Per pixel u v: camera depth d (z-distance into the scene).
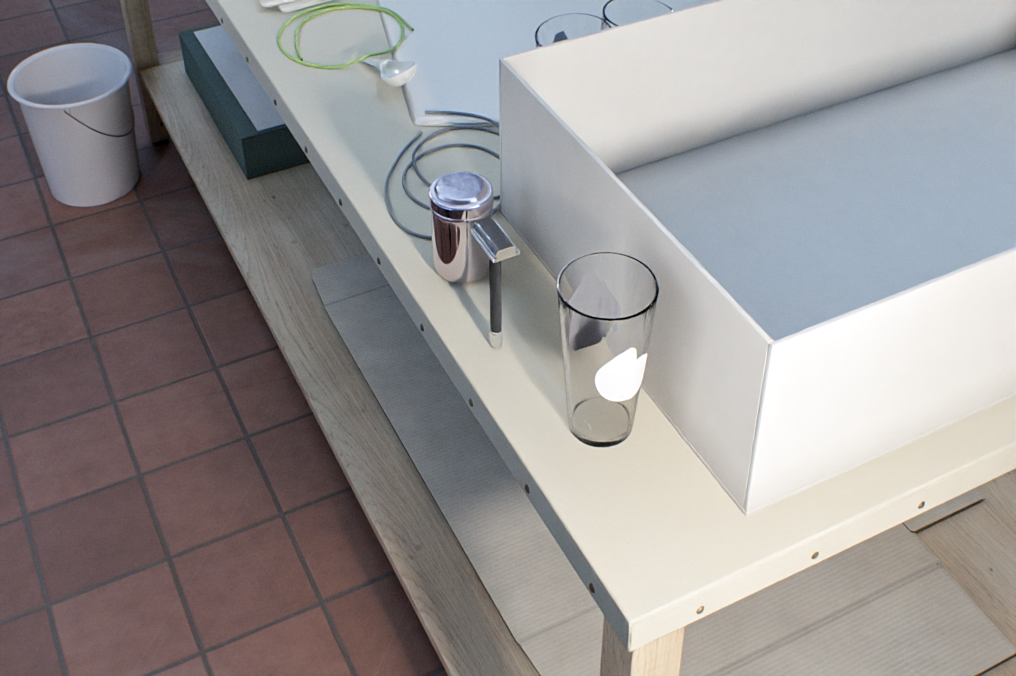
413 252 1.343
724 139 1.498
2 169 3.052
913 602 1.841
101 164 2.879
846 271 1.313
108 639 2.048
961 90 1.585
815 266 1.319
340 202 1.450
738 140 1.498
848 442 1.085
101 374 2.515
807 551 1.063
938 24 1.568
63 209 2.930
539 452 1.127
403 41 1.678
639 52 1.364
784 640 1.791
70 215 2.913
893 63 1.568
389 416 2.121
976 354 1.107
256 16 1.736
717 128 1.482
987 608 1.845
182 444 2.373
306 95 1.581
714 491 1.093
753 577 1.043
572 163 1.193
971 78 1.607
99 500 2.269
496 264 1.168
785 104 1.515
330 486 2.296
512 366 1.211
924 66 1.598
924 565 1.891
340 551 2.185
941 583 1.866
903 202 1.405
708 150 1.481
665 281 1.087
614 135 1.411
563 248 1.266
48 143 2.827
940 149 1.485
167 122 2.821
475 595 1.859
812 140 1.498
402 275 1.314
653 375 1.158
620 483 1.099
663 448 1.131
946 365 1.093
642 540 1.052
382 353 2.238
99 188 2.913
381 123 1.533
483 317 1.264
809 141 1.497
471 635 1.806
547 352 1.226
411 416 2.121
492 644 1.795
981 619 1.819
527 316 1.265
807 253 1.335
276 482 2.303
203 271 2.761
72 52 2.951
